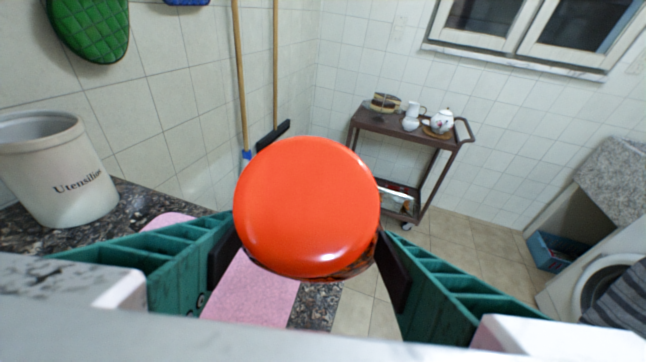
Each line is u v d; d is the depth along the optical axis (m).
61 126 0.412
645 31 1.180
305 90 1.709
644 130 1.390
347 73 1.705
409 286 0.068
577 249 1.780
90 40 0.453
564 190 1.703
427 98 1.639
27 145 0.324
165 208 0.478
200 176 0.920
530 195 1.795
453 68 1.500
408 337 0.066
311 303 0.366
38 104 0.442
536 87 1.429
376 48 1.565
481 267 1.631
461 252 1.715
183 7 0.655
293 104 1.577
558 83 1.388
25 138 0.396
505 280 1.572
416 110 1.545
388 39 1.518
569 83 1.374
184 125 0.776
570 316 1.223
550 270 1.659
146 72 0.611
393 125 1.503
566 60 1.305
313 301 0.369
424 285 0.062
